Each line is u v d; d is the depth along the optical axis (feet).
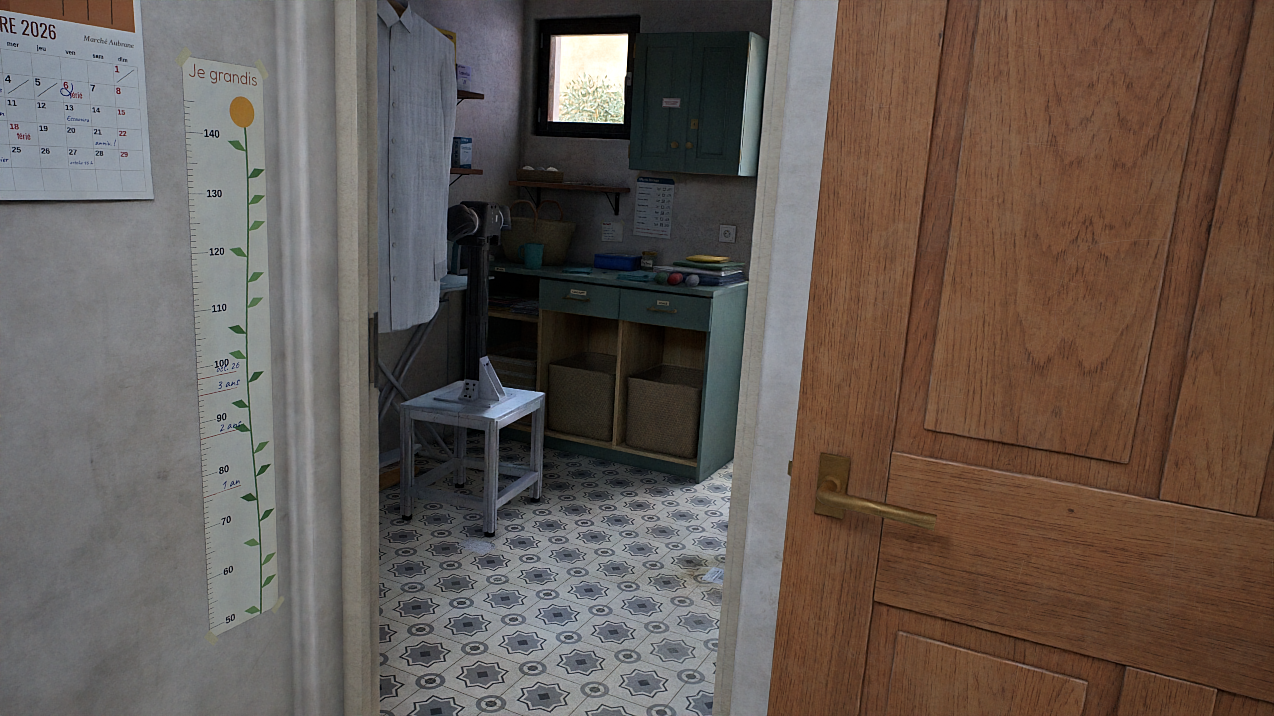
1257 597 2.749
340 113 5.463
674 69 13.240
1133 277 2.763
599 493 12.683
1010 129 2.850
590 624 8.986
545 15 14.992
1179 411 2.761
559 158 15.319
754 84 13.090
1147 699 2.941
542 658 8.308
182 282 4.884
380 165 6.635
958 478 3.098
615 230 15.058
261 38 5.113
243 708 5.726
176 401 4.958
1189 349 2.723
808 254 4.028
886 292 3.104
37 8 4.018
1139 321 2.776
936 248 3.028
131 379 4.696
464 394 11.339
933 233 3.025
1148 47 2.647
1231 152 2.592
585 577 10.024
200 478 5.175
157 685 5.117
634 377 13.896
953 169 2.963
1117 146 2.724
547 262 14.602
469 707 7.491
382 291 6.869
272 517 5.708
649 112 13.518
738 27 13.542
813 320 3.238
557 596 9.537
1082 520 2.940
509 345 15.802
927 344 3.094
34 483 4.319
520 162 15.652
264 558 5.698
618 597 9.595
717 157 13.165
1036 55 2.782
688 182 14.324
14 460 4.219
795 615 3.466
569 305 13.725
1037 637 3.067
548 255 14.547
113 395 4.618
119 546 4.774
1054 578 3.010
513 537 10.998
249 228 5.225
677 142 13.386
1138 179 2.714
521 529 11.256
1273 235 2.580
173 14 4.610
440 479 12.876
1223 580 2.784
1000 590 3.097
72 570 4.557
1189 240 2.696
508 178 15.403
